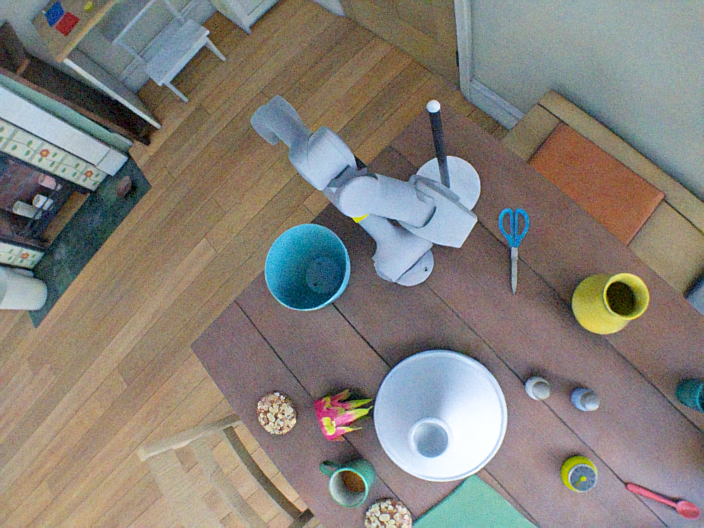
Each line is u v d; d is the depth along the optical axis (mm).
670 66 791
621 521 650
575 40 971
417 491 773
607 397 712
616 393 708
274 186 1916
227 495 885
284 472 858
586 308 663
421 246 762
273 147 1971
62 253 2260
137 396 1881
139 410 1860
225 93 2153
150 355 1909
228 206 1967
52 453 1968
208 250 1944
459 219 658
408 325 858
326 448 845
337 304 913
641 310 570
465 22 1268
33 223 2278
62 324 2141
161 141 2213
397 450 751
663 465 652
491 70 1427
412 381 760
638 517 643
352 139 1856
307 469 846
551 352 764
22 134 1740
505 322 803
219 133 2095
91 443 1903
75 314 2124
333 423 776
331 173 543
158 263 2018
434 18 1437
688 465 639
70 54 1715
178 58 1988
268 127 642
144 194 2151
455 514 738
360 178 567
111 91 1865
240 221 1927
